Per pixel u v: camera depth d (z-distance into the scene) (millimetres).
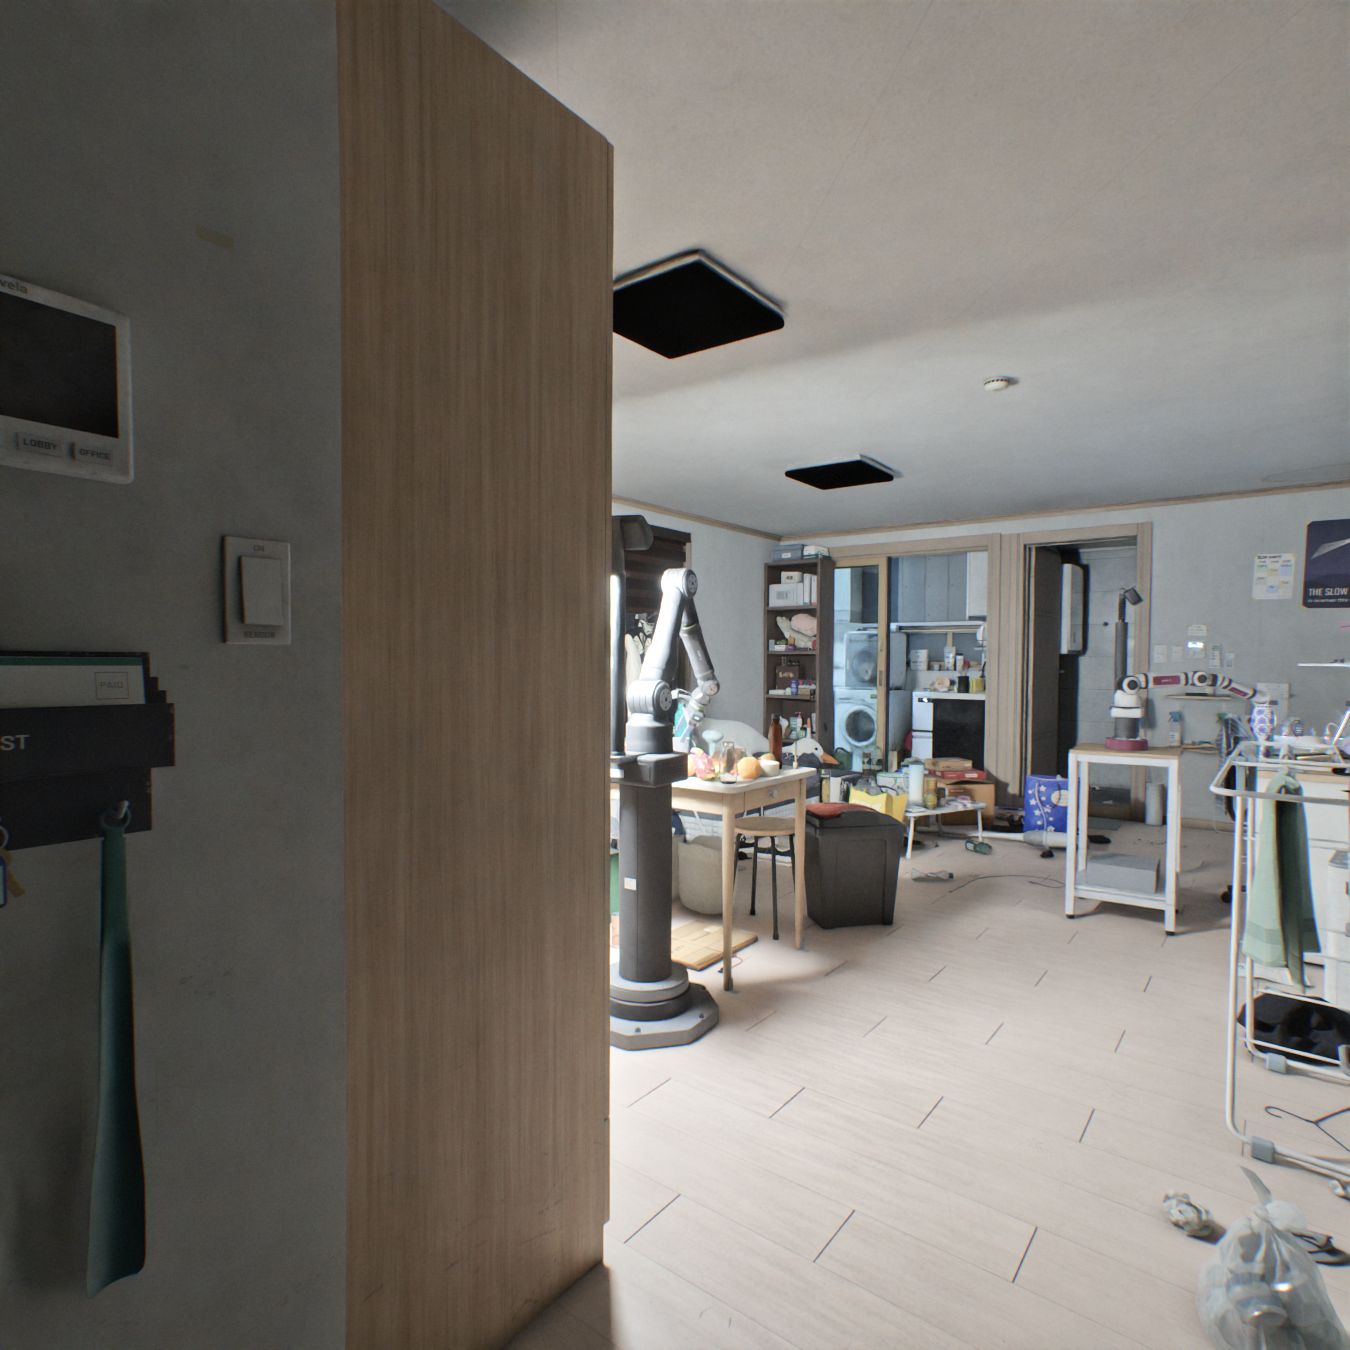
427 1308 1231
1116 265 2369
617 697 2421
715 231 2188
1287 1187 1797
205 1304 902
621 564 2418
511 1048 1353
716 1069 2272
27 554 758
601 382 1491
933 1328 1400
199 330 871
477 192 1257
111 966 800
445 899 1240
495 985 1323
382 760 1149
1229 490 5437
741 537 7097
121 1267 818
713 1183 1775
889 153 1850
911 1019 2599
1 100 743
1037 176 1938
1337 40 1547
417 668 1192
